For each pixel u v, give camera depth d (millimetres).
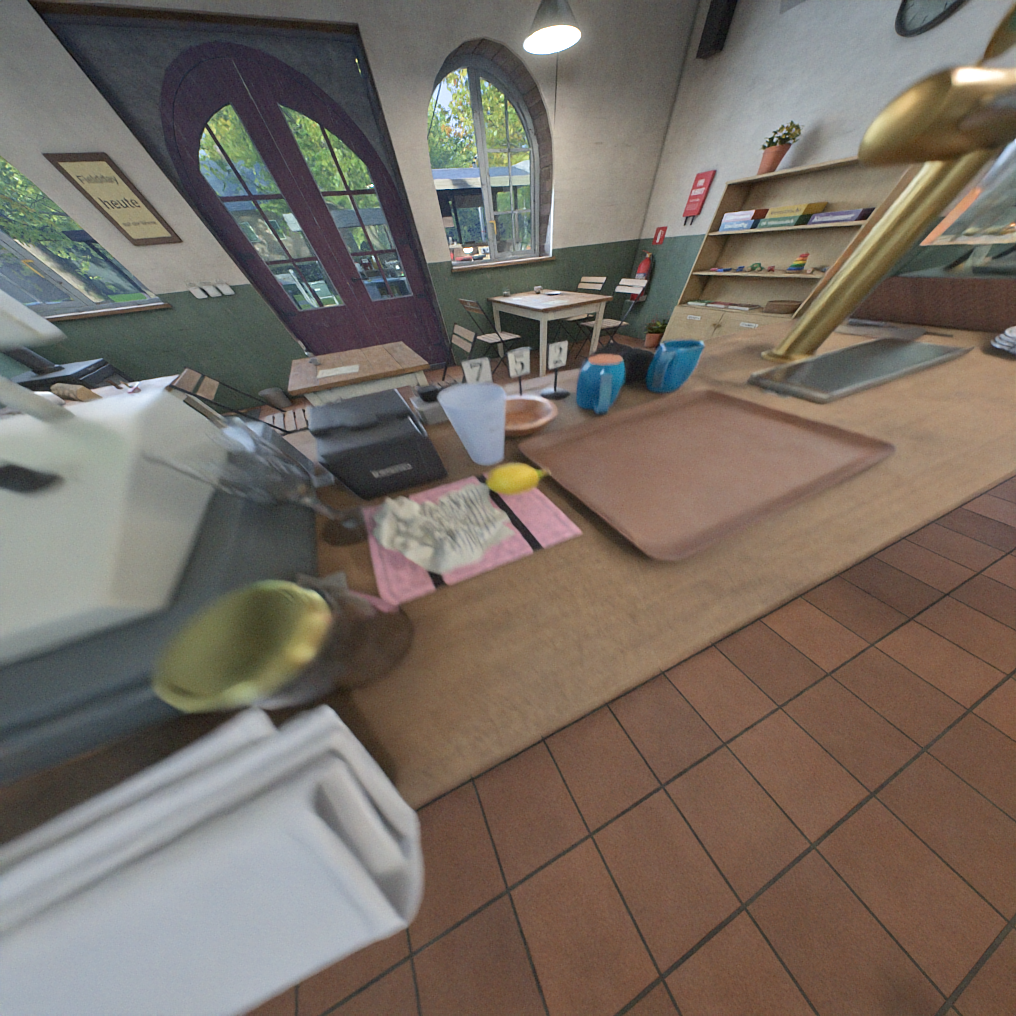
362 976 554
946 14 1310
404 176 2021
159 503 214
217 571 200
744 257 2354
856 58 1549
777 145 1802
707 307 2574
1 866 126
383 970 557
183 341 2280
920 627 931
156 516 206
